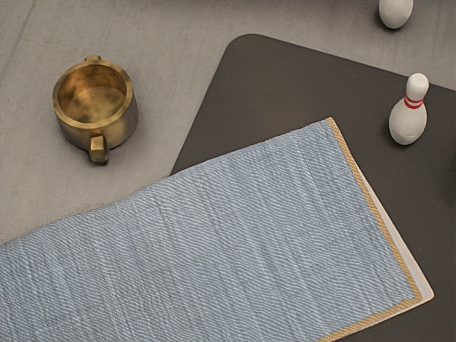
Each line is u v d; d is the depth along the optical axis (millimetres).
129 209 574
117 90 618
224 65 630
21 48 646
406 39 641
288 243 560
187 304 542
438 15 651
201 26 650
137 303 543
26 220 579
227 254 556
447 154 591
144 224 568
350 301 540
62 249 561
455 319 536
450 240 561
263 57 632
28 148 605
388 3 617
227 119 608
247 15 654
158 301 543
